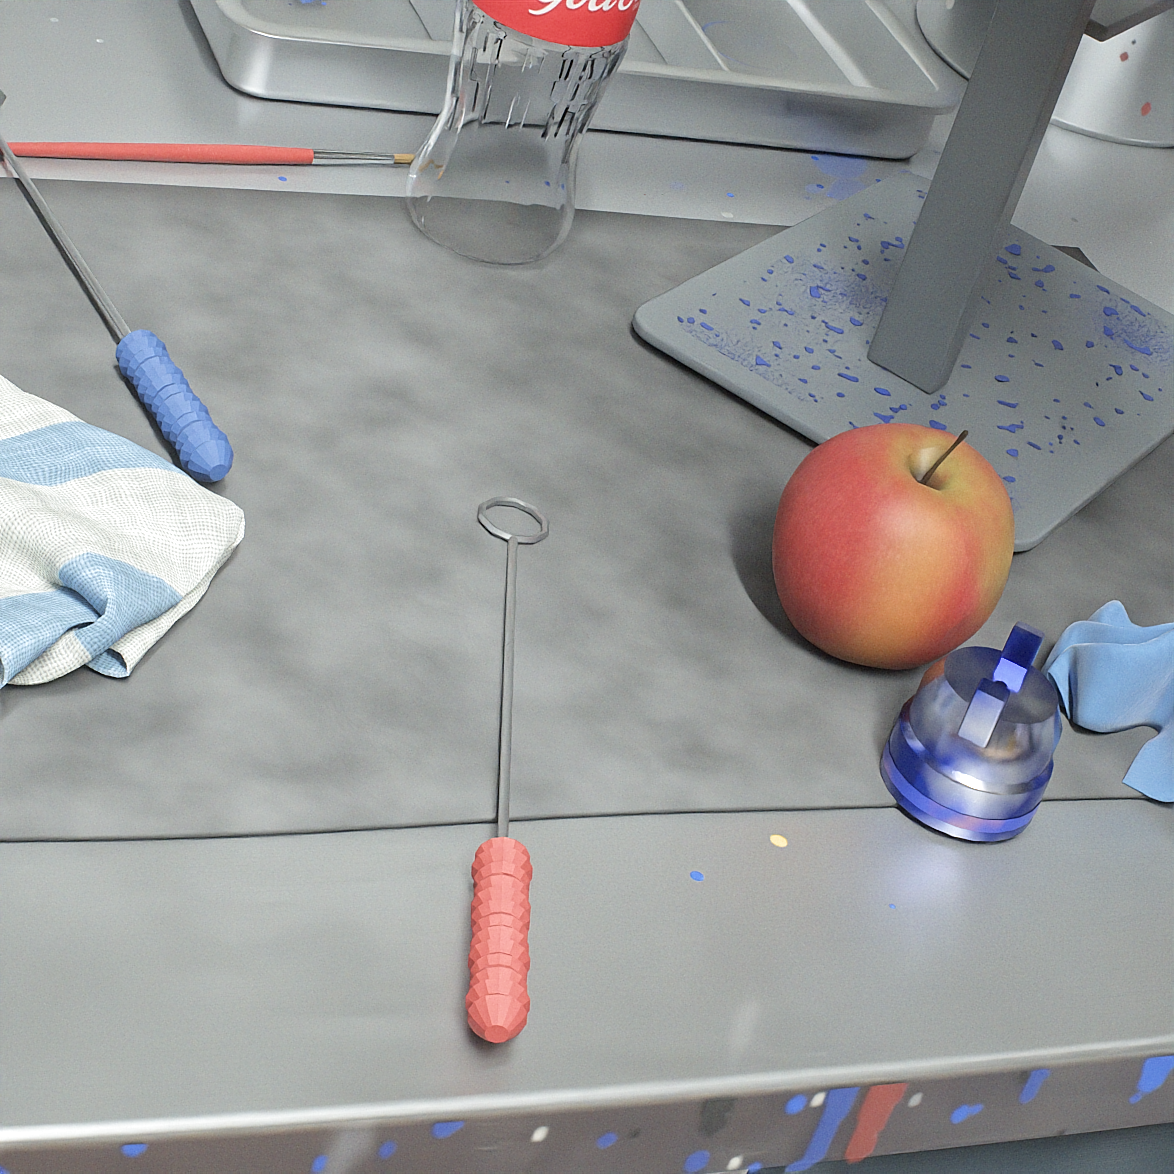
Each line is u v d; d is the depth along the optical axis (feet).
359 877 2.144
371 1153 1.973
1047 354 3.081
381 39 3.093
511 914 2.090
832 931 2.250
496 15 2.793
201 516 2.360
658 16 3.478
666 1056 2.081
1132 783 2.511
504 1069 2.023
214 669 2.281
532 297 2.906
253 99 3.102
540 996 2.095
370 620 2.392
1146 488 2.950
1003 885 2.359
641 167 3.232
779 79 3.302
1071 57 2.760
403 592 2.437
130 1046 1.936
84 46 3.093
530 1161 2.041
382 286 2.840
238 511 2.395
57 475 2.354
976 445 2.872
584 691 2.398
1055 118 3.655
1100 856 2.429
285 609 2.371
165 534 2.323
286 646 2.331
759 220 3.208
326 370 2.686
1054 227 3.418
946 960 2.260
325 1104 1.946
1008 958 2.283
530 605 2.475
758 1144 2.127
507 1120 2.004
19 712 2.169
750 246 3.133
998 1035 2.203
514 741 2.317
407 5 3.383
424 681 2.347
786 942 2.223
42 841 2.074
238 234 2.843
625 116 3.261
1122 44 3.594
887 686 2.529
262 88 3.085
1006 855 2.393
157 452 2.500
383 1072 1.986
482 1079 2.009
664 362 2.876
